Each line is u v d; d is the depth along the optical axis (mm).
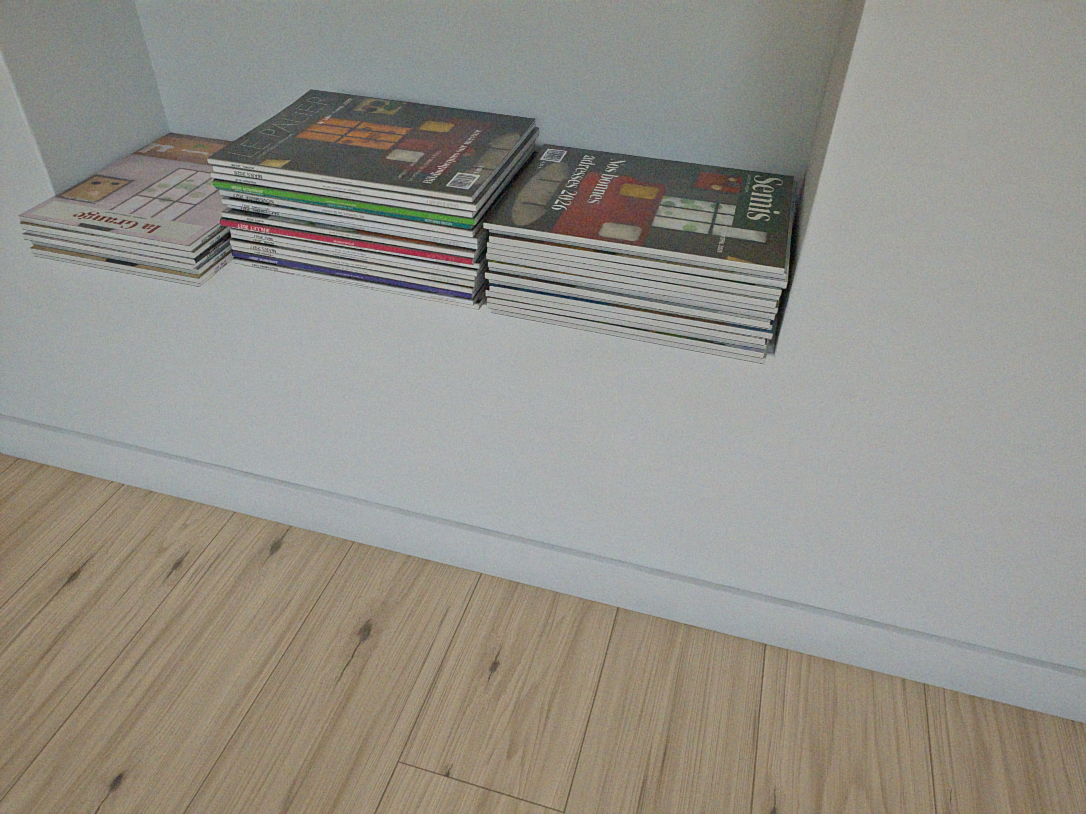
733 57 821
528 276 786
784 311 754
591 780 881
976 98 596
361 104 917
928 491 823
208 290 937
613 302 777
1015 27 563
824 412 800
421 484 1041
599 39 847
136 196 908
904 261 685
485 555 1074
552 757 900
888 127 625
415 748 905
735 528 931
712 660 1002
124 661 982
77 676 965
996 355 713
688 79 846
